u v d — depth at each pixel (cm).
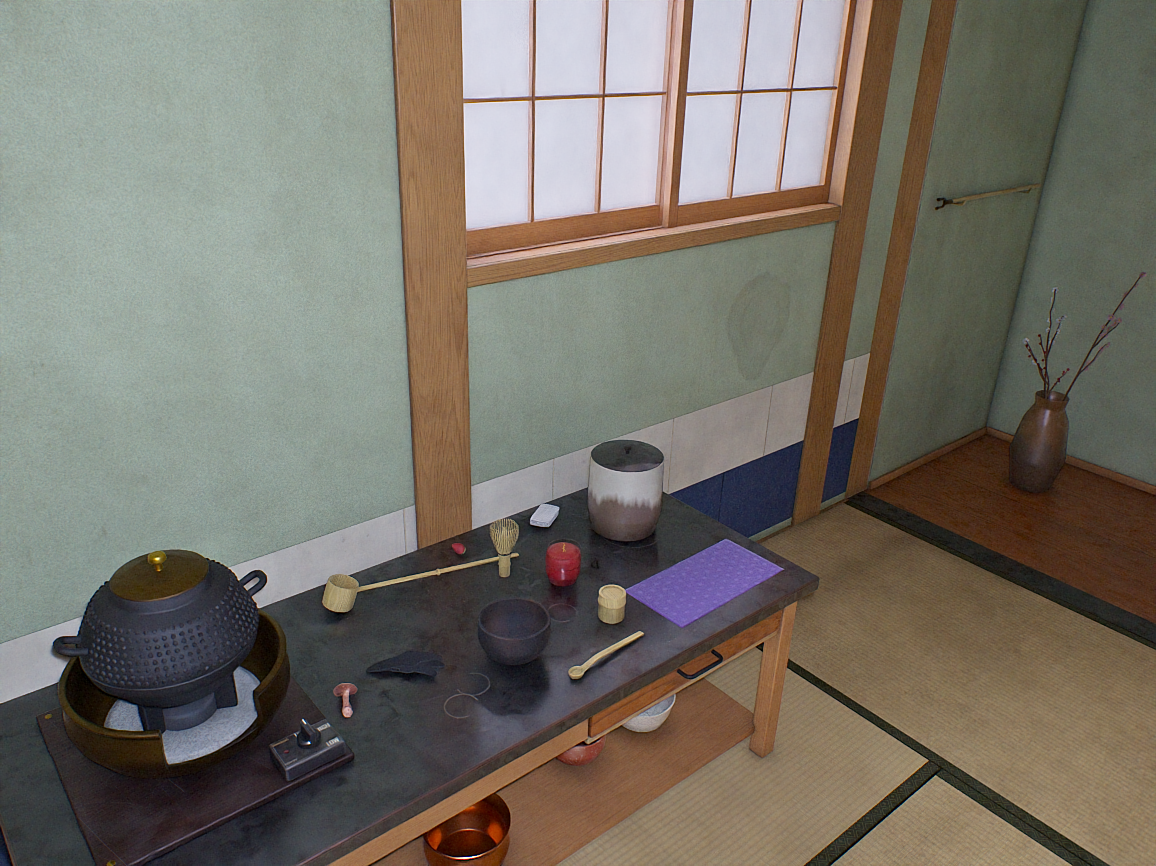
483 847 172.3
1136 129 304.8
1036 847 185.8
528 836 175.5
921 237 290.1
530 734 143.9
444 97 166.4
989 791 198.9
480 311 189.6
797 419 280.7
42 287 136.4
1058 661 240.4
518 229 197.3
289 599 174.3
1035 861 182.7
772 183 243.1
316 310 166.0
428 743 141.4
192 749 131.1
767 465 278.9
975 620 255.7
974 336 337.7
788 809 192.7
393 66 159.3
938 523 304.4
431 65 162.6
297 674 155.0
